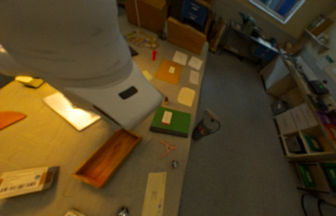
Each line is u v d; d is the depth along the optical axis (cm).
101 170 54.8
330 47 233.9
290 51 299.2
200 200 128.4
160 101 14.2
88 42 7.6
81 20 6.4
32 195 44.6
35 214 42.7
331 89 212.4
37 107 58.6
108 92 10.7
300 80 221.5
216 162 158.0
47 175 45.4
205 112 111.0
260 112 255.3
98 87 10.2
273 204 158.0
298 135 216.1
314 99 200.6
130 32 113.5
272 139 224.8
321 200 166.7
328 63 228.6
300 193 184.3
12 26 5.4
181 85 104.0
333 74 216.0
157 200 57.5
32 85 60.5
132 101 11.8
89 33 7.2
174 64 114.5
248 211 141.4
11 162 46.7
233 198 142.5
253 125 224.8
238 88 271.1
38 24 5.6
